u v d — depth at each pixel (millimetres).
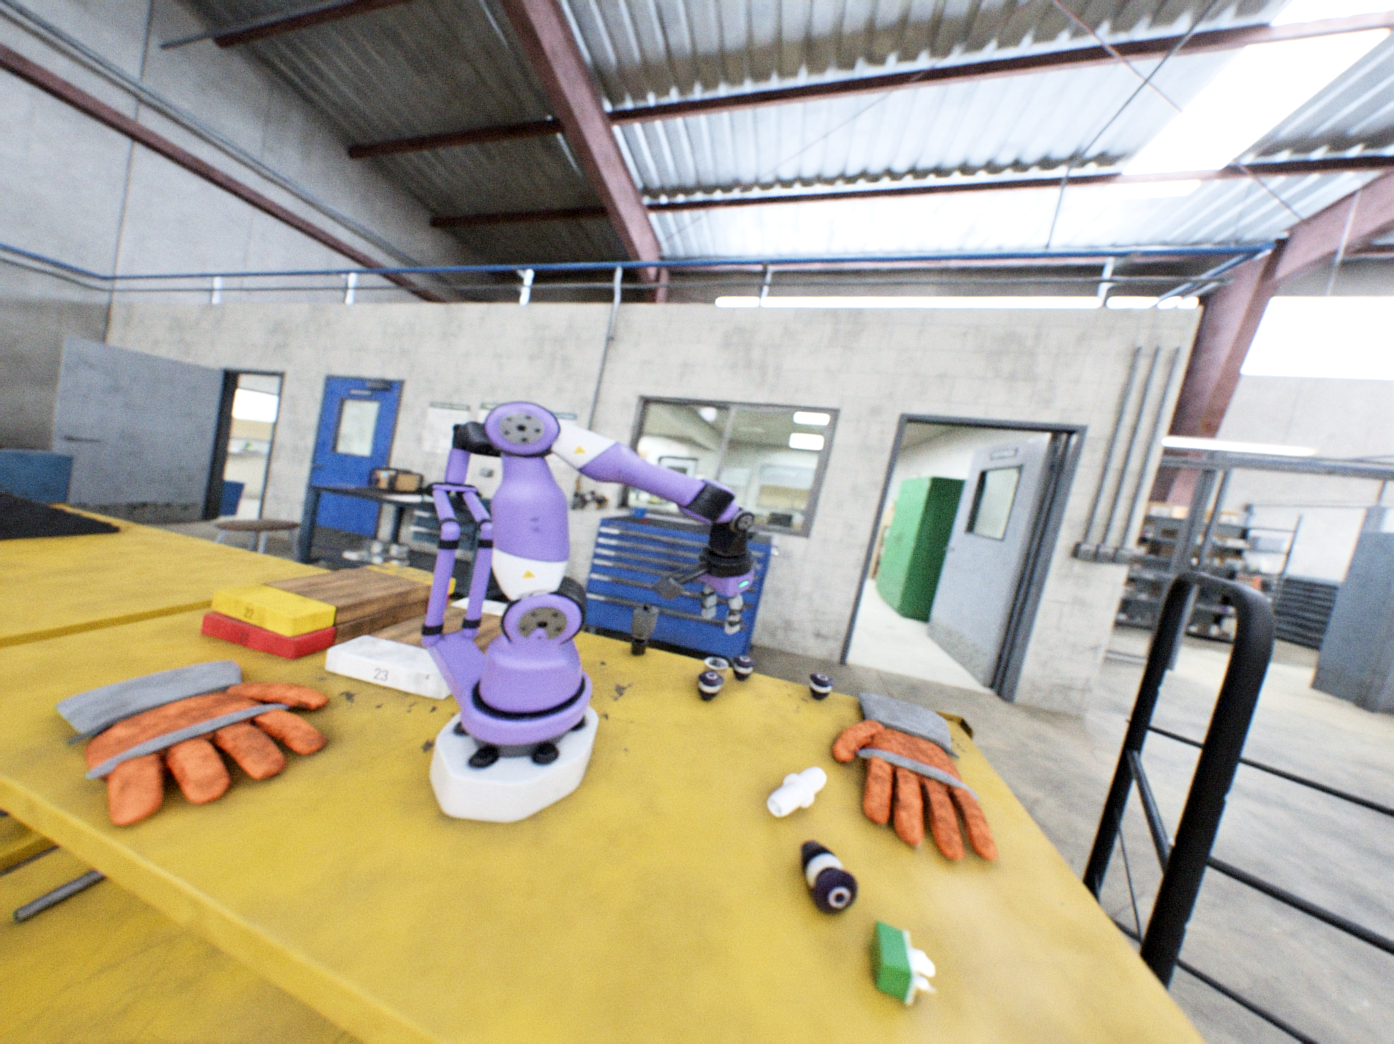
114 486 3378
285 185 5476
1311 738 2187
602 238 7438
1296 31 3302
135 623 546
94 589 634
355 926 235
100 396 3212
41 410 4099
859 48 3945
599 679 552
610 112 4920
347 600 572
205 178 4758
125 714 353
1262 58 3570
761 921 266
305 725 371
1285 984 904
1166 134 4299
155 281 4606
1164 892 516
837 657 2403
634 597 2136
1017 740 1791
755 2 3703
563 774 340
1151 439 1997
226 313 3858
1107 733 1958
